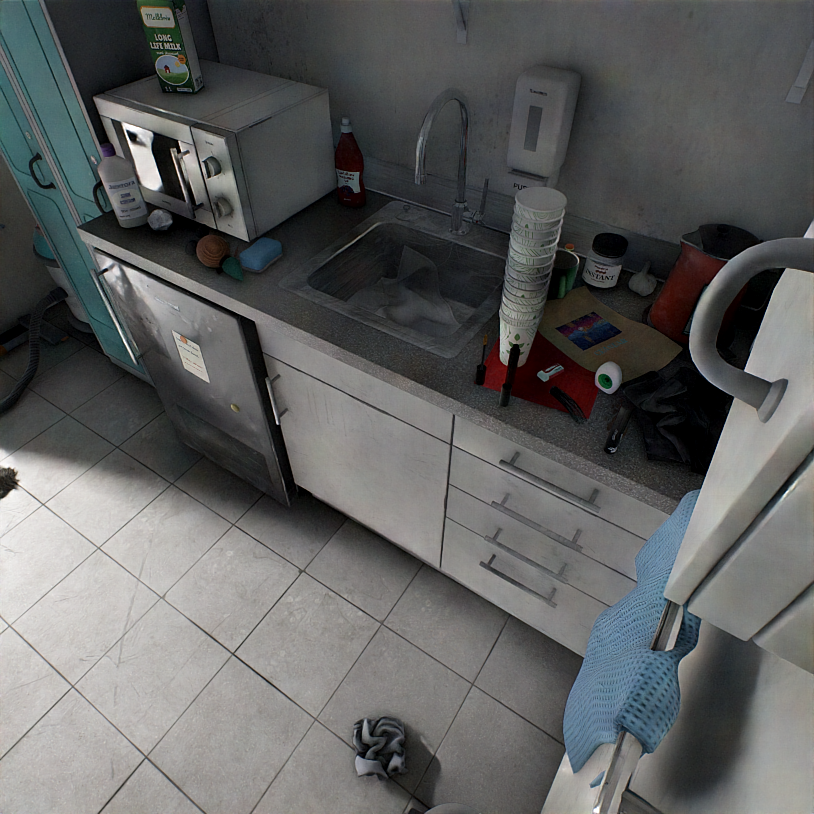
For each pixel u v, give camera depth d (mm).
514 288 968
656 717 418
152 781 1401
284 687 1549
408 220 1491
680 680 667
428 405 1171
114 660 1600
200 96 1380
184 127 1268
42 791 1387
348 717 1498
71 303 2427
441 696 1532
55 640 1638
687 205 1184
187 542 1855
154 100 1362
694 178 1145
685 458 908
